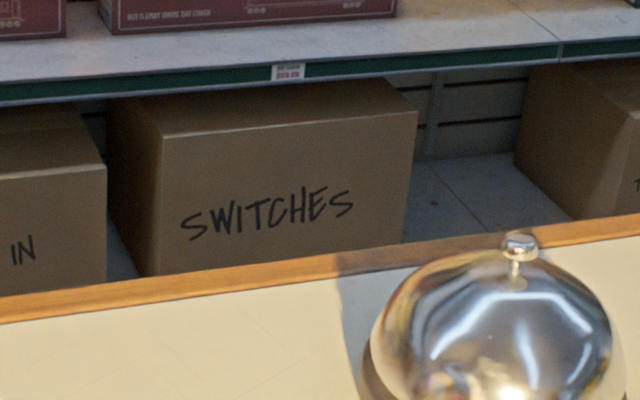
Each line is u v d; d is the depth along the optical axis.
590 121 2.073
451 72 2.218
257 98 1.805
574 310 0.378
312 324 0.438
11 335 0.417
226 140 1.715
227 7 1.739
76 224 1.697
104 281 1.759
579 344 0.371
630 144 1.988
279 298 0.449
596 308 0.386
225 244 1.801
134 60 1.636
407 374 0.375
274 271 0.464
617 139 2.012
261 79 1.678
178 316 0.434
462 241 0.494
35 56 1.619
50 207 1.670
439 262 0.399
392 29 1.810
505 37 1.823
